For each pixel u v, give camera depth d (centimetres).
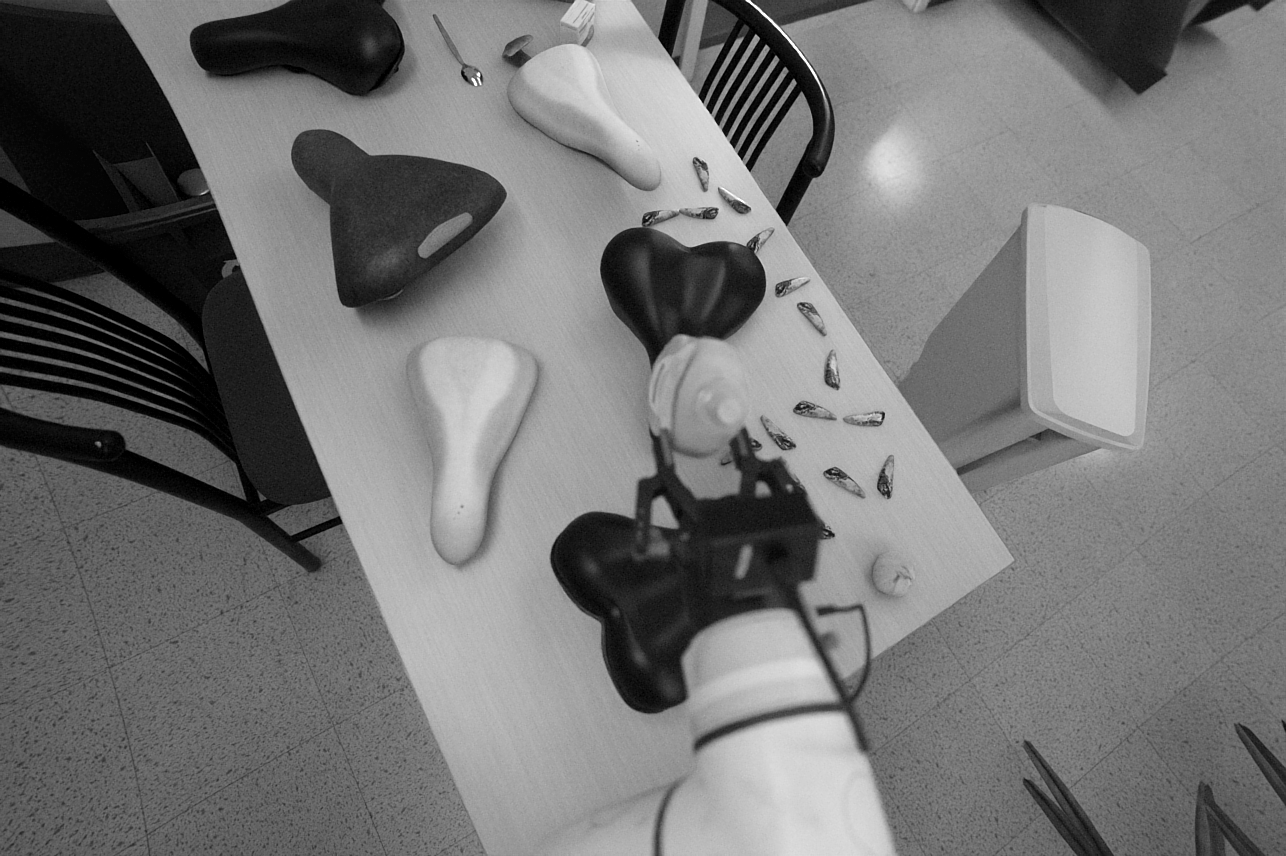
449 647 73.6
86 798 123.7
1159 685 160.9
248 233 87.6
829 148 99.7
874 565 82.1
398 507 78.1
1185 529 177.6
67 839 122.0
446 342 78.9
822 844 34.0
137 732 127.2
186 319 114.2
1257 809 154.3
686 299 86.3
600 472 83.2
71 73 123.4
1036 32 243.4
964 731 150.1
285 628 136.9
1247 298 211.2
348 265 76.4
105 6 120.7
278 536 117.7
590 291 92.2
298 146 85.9
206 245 119.1
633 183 95.8
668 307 85.5
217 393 115.0
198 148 91.0
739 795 36.3
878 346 183.5
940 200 205.9
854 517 86.2
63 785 124.1
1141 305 120.5
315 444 79.2
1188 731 157.9
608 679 74.9
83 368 149.4
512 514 79.7
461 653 73.6
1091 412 107.3
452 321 87.5
